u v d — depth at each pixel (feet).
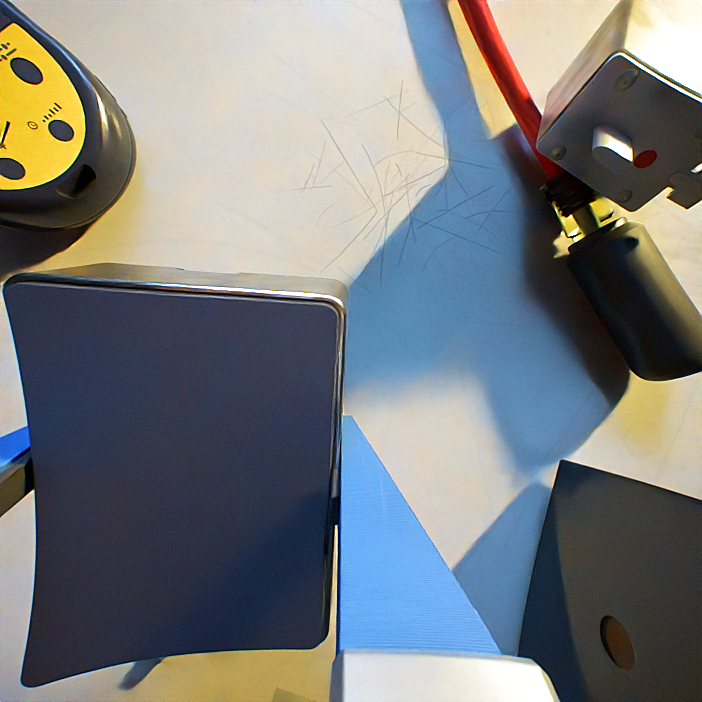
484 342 0.589
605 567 0.449
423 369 0.580
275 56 0.592
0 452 0.318
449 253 0.593
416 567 0.245
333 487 0.306
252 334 0.287
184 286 0.284
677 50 0.485
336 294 0.301
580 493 0.511
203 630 0.355
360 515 0.278
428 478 0.571
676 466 0.597
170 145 0.573
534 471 0.582
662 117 0.450
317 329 0.287
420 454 0.572
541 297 0.599
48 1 0.574
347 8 0.603
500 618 0.567
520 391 0.588
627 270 0.515
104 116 0.506
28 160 0.491
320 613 0.354
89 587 0.340
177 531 0.330
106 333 0.285
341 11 0.602
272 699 0.539
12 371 0.542
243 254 0.571
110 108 0.514
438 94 0.606
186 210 0.569
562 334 0.597
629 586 0.423
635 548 0.426
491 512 0.574
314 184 0.585
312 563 0.340
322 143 0.589
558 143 0.489
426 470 0.571
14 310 0.281
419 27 0.609
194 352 0.290
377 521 0.274
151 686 0.533
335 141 0.591
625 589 0.425
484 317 0.591
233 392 0.299
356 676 0.187
